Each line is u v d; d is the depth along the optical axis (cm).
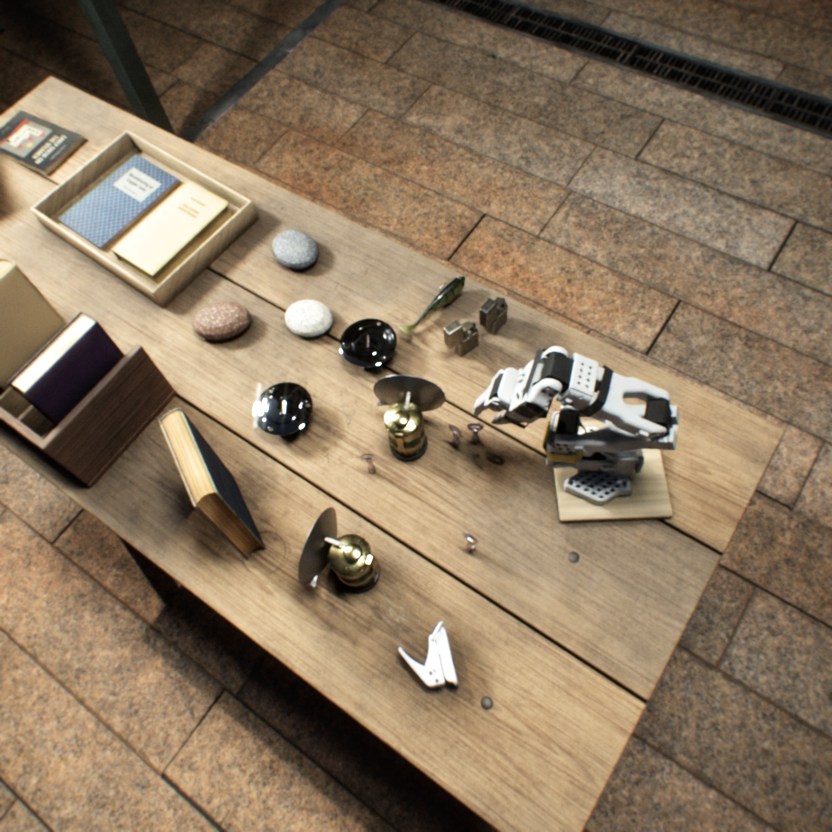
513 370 86.3
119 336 119.6
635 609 91.2
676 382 105.9
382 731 87.2
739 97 250.2
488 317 106.4
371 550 98.1
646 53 254.8
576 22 265.2
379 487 102.4
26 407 111.4
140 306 122.2
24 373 92.7
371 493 102.0
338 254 123.6
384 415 98.7
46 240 131.7
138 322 120.6
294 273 122.5
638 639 89.4
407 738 86.6
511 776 83.6
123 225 129.2
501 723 86.4
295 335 116.3
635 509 96.3
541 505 98.9
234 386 112.8
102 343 97.8
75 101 149.9
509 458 102.6
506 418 90.6
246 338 116.9
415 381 97.7
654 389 82.1
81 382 97.9
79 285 125.7
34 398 92.4
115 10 204.9
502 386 84.9
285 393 107.0
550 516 98.0
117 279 125.6
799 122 231.2
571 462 92.4
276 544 99.8
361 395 109.8
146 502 104.7
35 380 92.0
